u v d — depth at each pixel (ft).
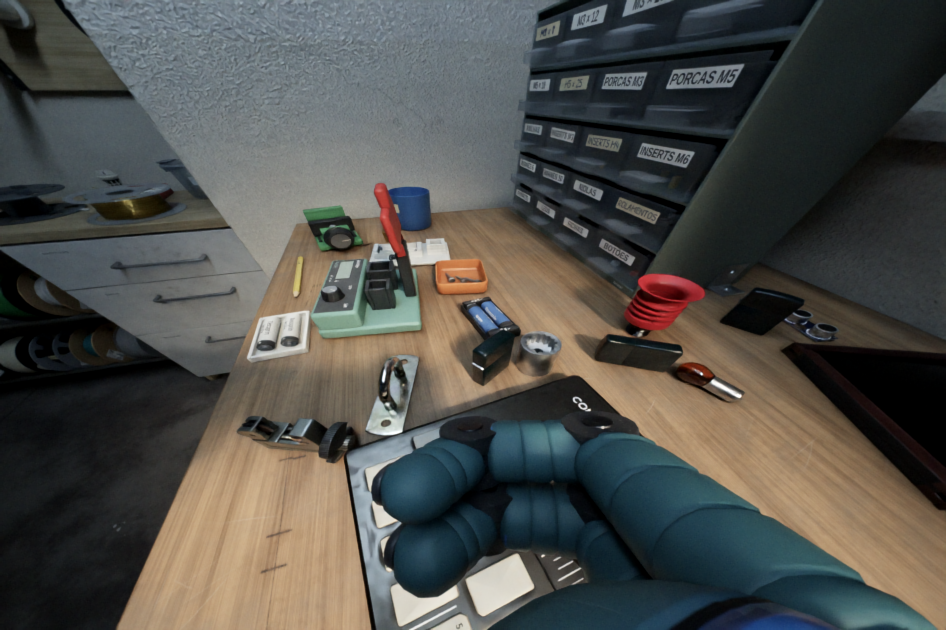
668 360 0.793
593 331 0.997
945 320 0.959
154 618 0.455
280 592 0.478
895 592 0.475
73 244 2.324
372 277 1.054
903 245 1.002
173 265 2.640
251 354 0.882
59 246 2.313
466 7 1.323
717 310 1.090
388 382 0.688
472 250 1.514
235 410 0.754
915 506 0.573
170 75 1.277
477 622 0.411
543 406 0.693
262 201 1.754
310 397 0.785
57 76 2.357
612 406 0.759
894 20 0.581
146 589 0.482
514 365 0.874
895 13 0.572
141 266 2.471
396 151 1.711
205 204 2.731
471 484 0.197
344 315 0.885
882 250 1.048
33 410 3.720
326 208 1.690
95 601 2.315
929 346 0.932
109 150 2.819
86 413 3.681
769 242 1.072
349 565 0.505
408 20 1.313
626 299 1.150
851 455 0.654
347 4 1.236
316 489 0.603
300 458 0.654
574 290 1.204
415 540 0.177
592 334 0.985
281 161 1.618
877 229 1.047
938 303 0.964
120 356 3.612
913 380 0.777
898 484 0.606
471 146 1.784
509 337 0.736
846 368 0.811
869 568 0.499
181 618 0.455
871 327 1.008
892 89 0.700
